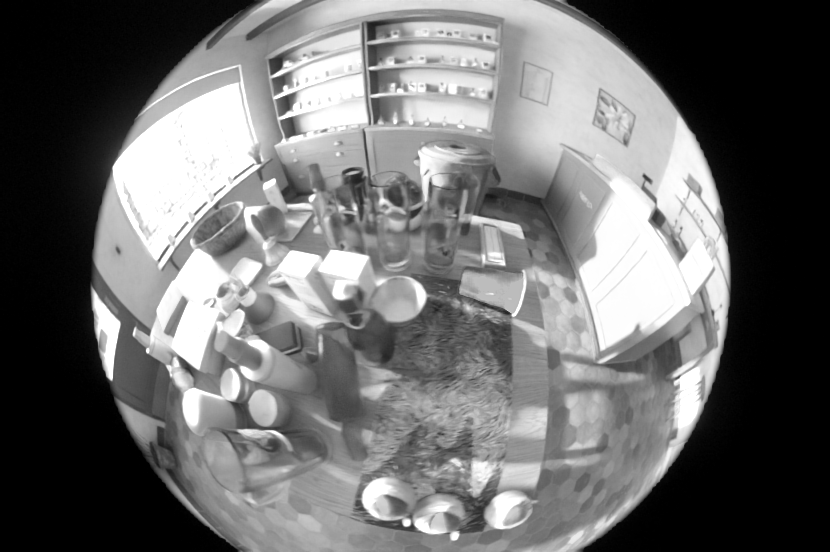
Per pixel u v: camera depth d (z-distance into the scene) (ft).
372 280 1.103
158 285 2.273
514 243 1.681
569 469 1.718
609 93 1.798
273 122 5.179
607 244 3.057
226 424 0.571
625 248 2.435
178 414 1.728
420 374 1.004
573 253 4.549
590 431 2.123
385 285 1.205
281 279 1.332
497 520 0.367
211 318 0.938
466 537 1.165
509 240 1.705
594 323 3.295
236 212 1.934
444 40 2.444
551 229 5.980
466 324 1.214
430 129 4.545
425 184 4.509
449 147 3.852
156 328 0.974
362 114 5.376
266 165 5.910
